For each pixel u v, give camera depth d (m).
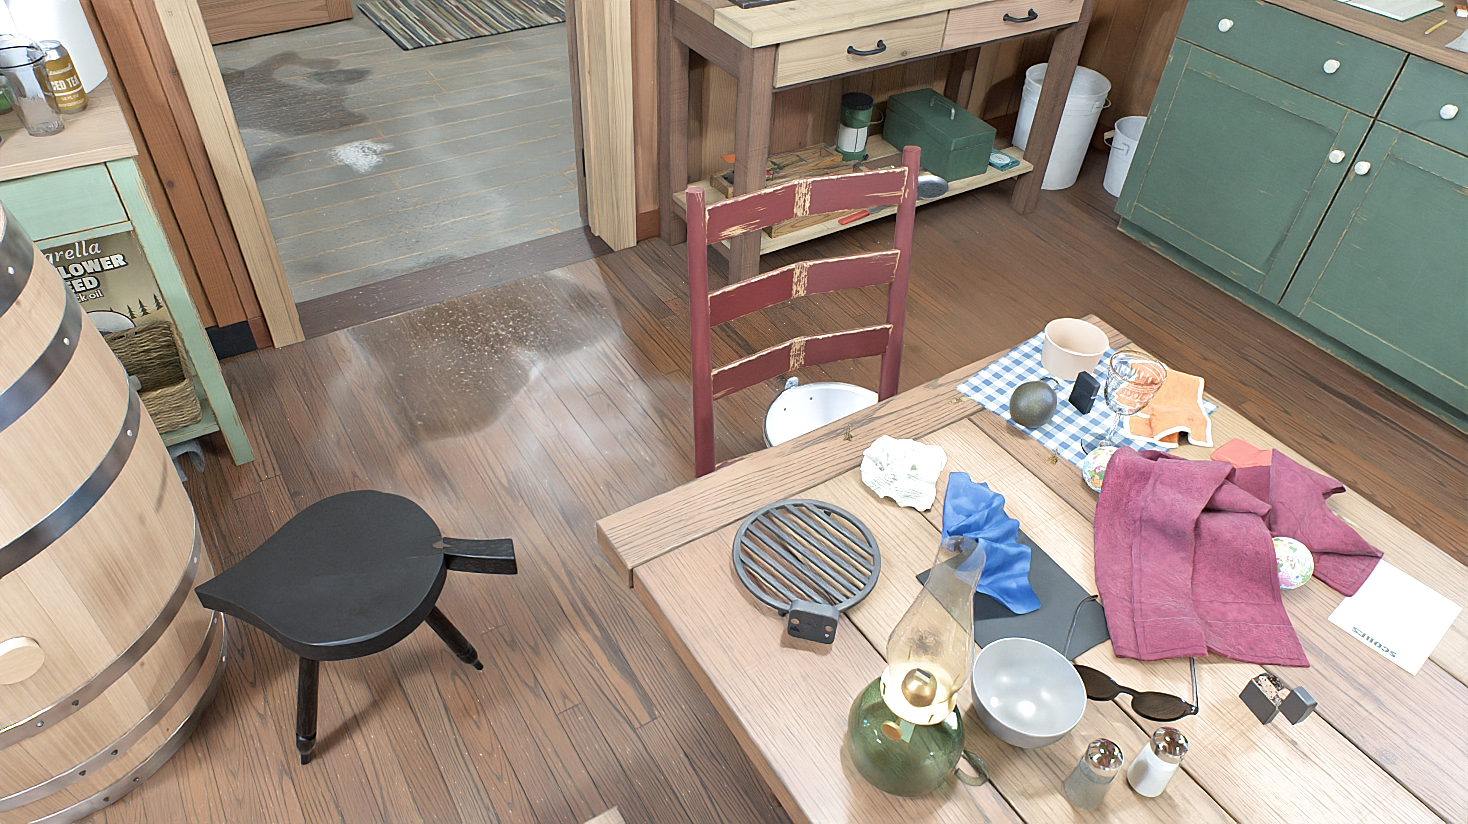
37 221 1.733
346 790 1.693
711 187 3.005
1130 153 3.363
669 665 1.918
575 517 2.200
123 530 1.437
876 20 2.431
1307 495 1.204
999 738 0.958
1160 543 1.178
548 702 1.842
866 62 2.524
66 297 1.375
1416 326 2.548
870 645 1.072
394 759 1.740
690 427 2.448
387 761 1.737
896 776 0.957
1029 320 2.880
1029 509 1.242
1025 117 3.407
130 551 1.457
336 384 2.503
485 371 2.573
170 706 1.650
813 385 2.401
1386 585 1.175
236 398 2.443
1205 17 2.742
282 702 1.814
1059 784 0.959
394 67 4.029
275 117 3.628
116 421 1.427
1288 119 2.649
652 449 2.380
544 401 2.495
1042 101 3.111
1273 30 2.595
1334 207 2.616
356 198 3.214
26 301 1.268
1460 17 2.464
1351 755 1.000
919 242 3.185
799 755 0.968
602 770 1.745
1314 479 1.231
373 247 2.996
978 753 0.980
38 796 1.520
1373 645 1.107
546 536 2.154
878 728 0.995
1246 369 2.752
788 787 0.942
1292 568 1.122
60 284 1.385
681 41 2.610
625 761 1.760
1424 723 1.033
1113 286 3.044
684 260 3.031
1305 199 2.675
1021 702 1.008
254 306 2.515
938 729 0.998
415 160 3.432
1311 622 1.128
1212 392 2.664
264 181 3.267
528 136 3.617
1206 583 1.158
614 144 2.809
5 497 1.244
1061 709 0.985
